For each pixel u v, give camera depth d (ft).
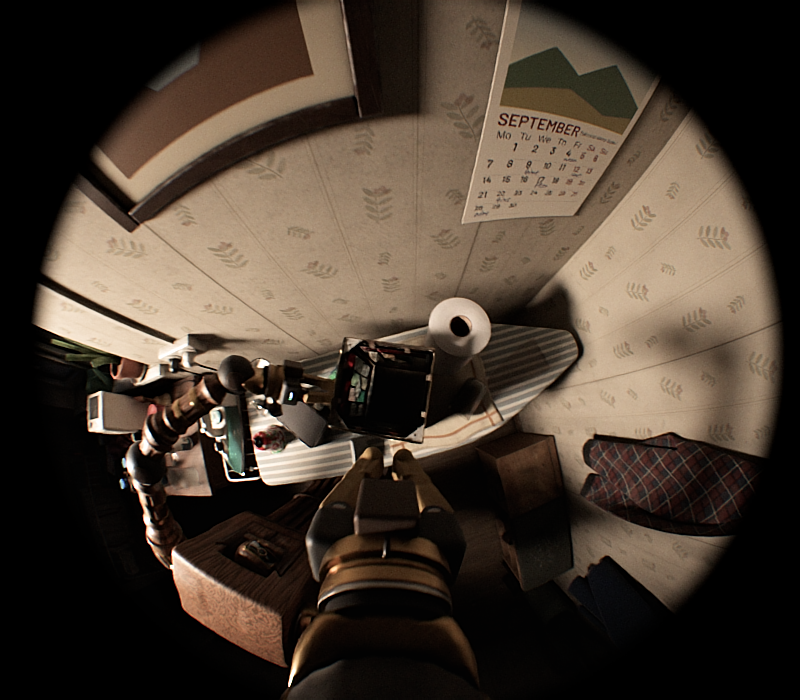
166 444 0.942
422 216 1.267
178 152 0.417
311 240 1.206
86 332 0.803
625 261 1.470
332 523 0.357
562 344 2.273
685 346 1.056
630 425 1.752
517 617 3.277
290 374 1.377
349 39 0.295
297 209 0.970
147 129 0.258
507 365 2.234
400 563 0.266
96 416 1.194
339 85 0.459
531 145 0.811
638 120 0.531
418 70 0.468
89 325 0.783
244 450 2.084
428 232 1.420
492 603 3.646
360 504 0.339
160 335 1.380
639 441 1.594
